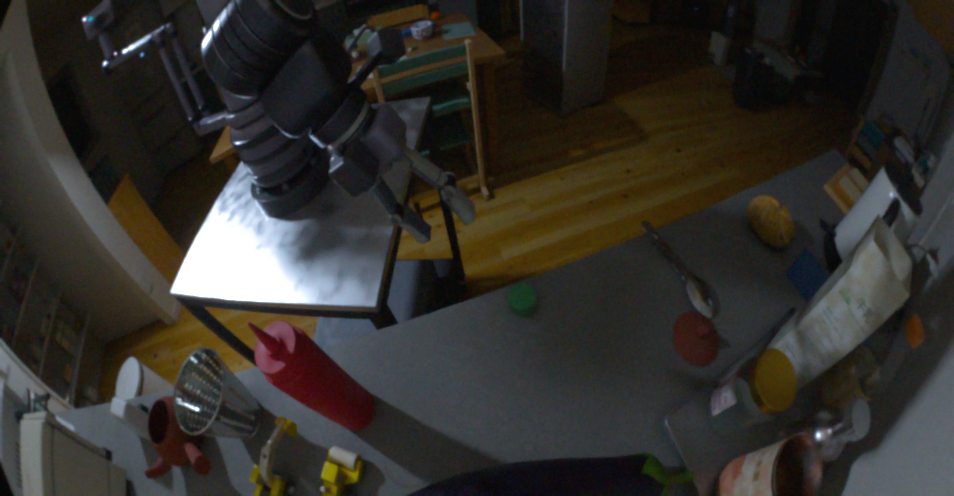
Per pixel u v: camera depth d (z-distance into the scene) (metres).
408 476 0.306
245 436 0.306
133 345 1.283
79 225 0.683
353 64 1.474
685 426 0.311
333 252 0.531
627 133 2.135
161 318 1.328
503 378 0.371
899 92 1.698
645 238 0.477
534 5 1.899
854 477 0.150
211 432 0.243
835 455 0.168
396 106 0.813
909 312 0.269
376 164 0.207
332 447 0.307
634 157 1.974
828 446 0.176
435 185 0.248
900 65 1.490
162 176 2.472
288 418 0.341
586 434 0.324
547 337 0.398
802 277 0.399
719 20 3.931
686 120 2.246
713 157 1.967
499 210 1.758
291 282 0.498
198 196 2.164
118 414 0.229
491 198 1.815
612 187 1.818
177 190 2.304
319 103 0.165
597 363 0.372
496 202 1.794
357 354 0.395
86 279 0.912
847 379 0.210
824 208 0.492
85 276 0.897
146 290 1.169
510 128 2.214
